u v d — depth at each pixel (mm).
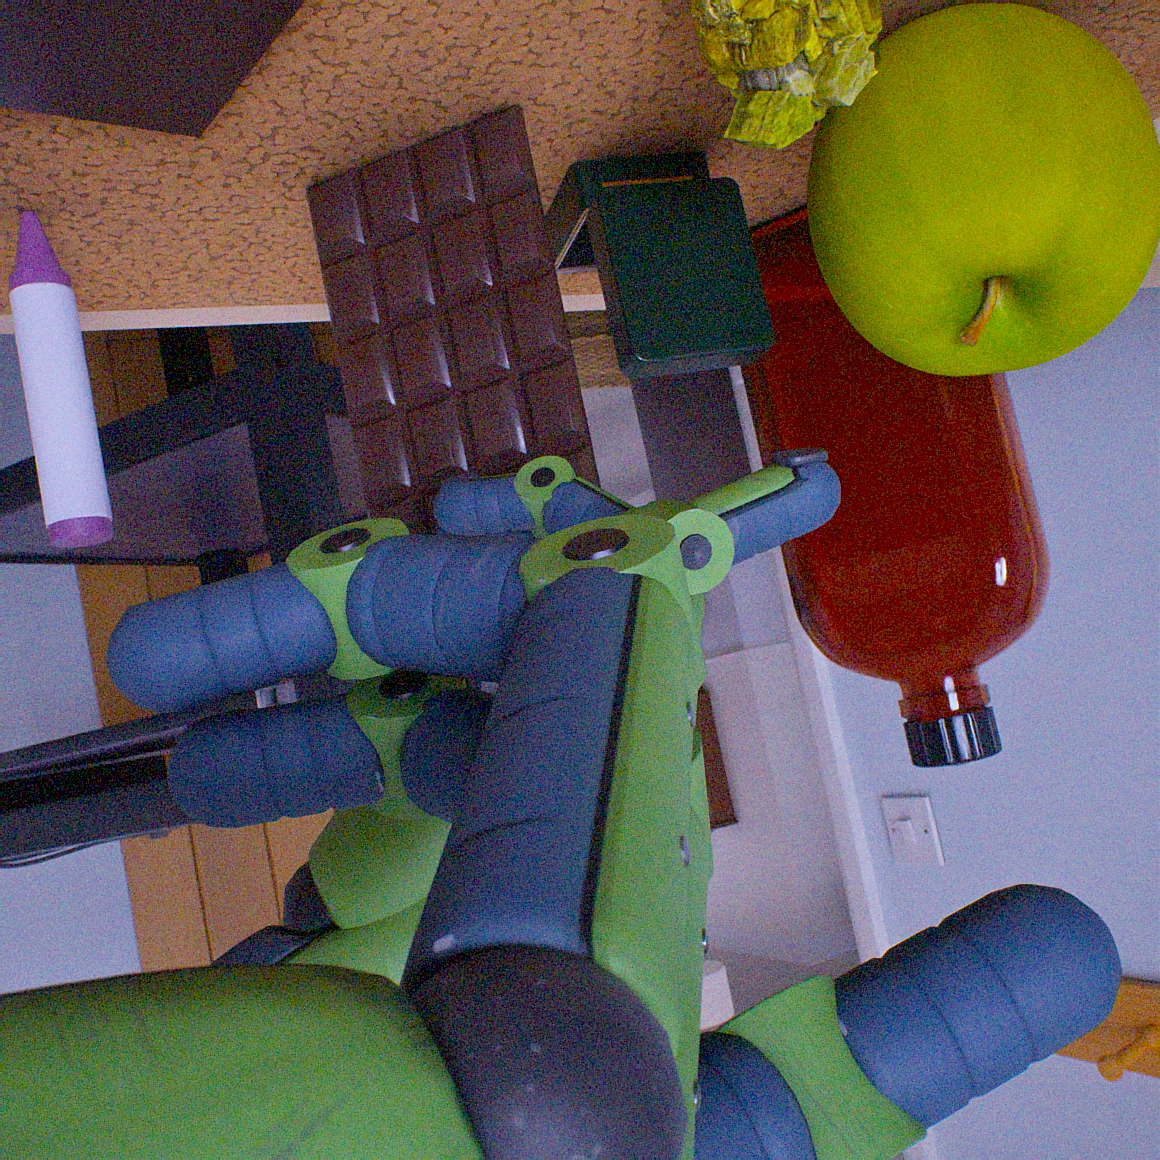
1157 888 1167
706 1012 4238
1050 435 1206
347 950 211
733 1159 102
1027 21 305
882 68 313
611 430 4586
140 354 2130
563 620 102
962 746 418
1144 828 1171
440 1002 63
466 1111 57
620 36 304
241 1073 53
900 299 311
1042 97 292
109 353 2109
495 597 121
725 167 395
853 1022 113
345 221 343
